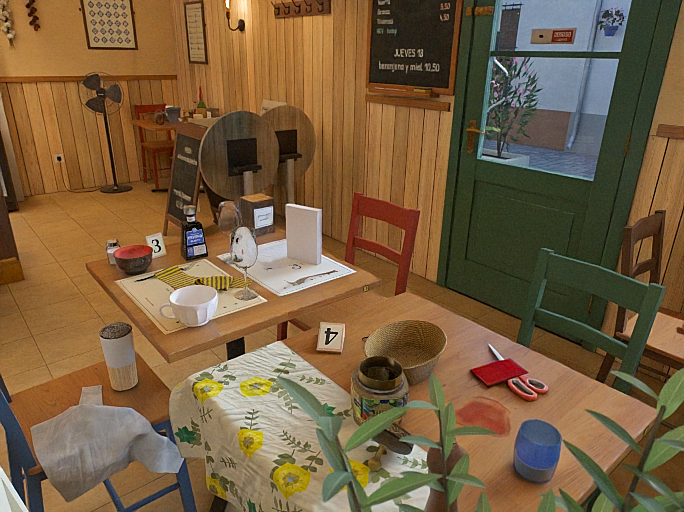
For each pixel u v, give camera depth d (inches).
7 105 186.82
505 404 40.13
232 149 128.54
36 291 121.86
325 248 152.22
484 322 111.50
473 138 111.11
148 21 209.02
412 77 119.92
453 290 126.43
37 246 149.59
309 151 153.92
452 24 108.14
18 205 188.26
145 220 174.28
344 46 136.29
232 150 128.63
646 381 92.09
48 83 193.02
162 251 68.03
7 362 94.13
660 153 83.78
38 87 191.34
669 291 87.59
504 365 44.22
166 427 56.25
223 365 44.16
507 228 110.11
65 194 203.66
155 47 213.83
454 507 26.51
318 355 46.19
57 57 192.33
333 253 148.51
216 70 193.98
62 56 193.27
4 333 103.68
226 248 70.95
